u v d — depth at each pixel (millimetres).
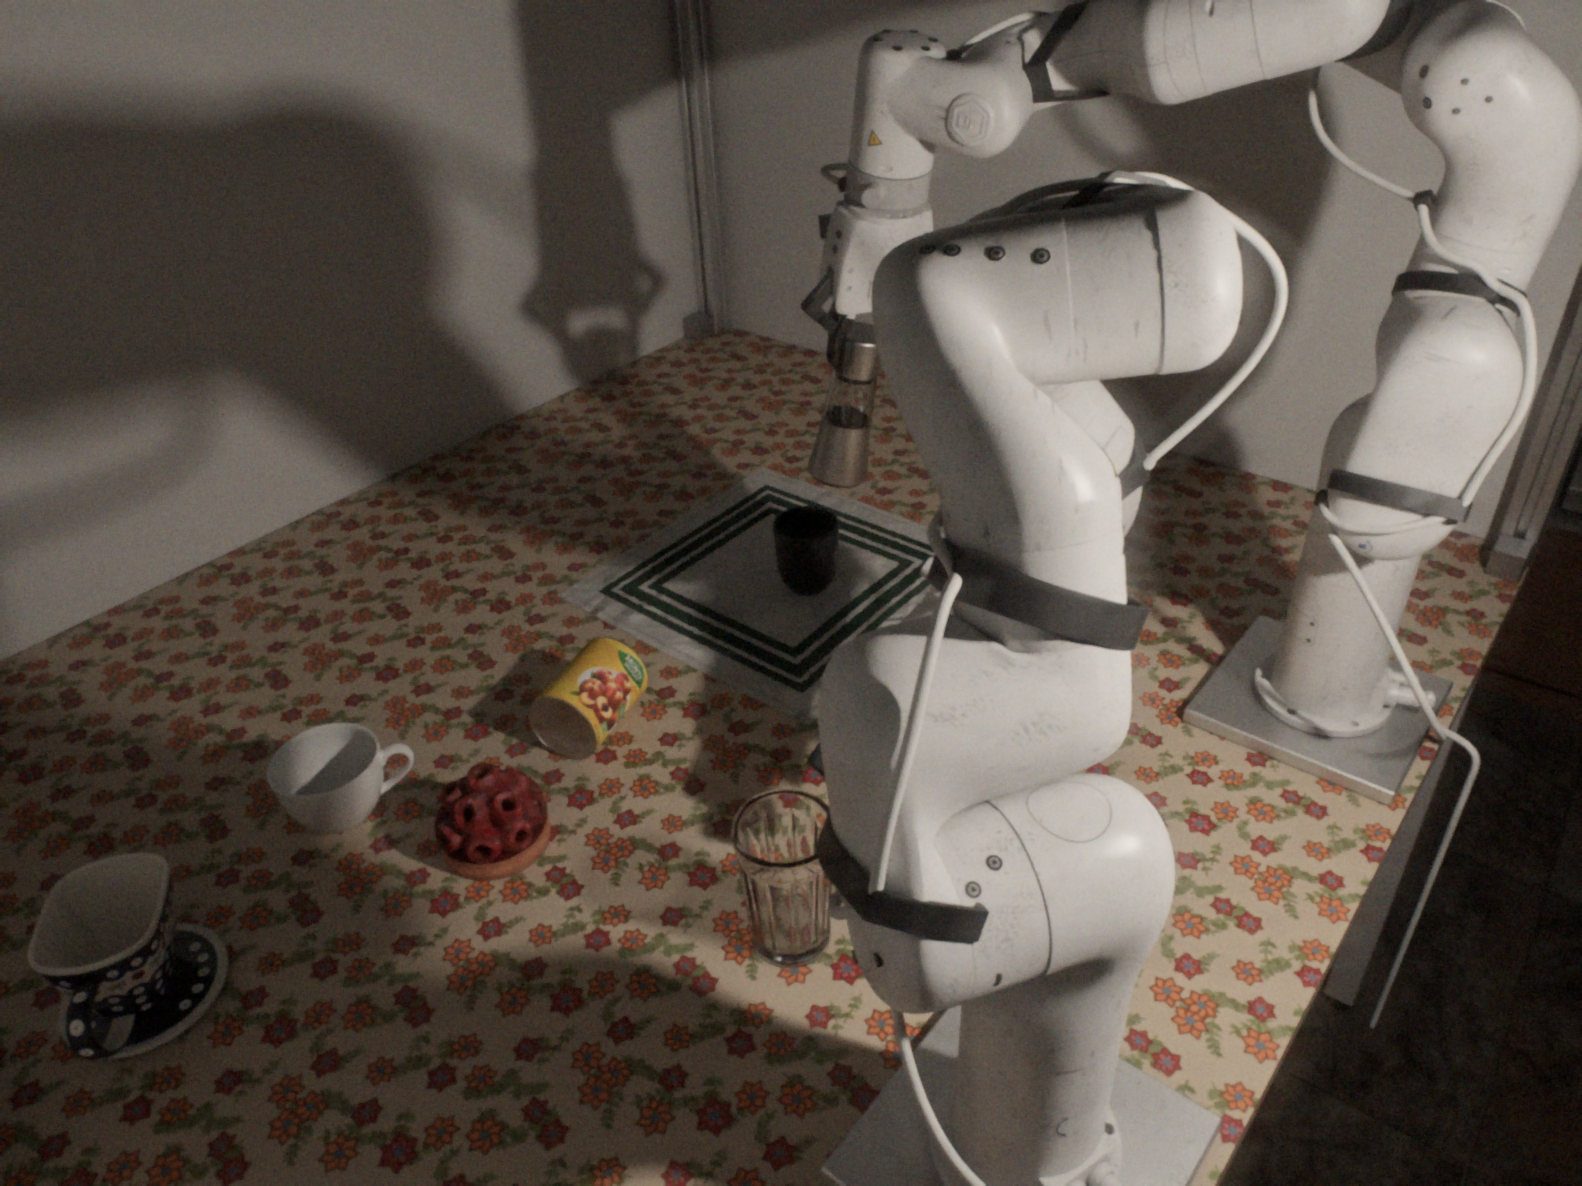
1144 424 1589
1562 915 1908
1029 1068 641
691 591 1348
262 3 1279
